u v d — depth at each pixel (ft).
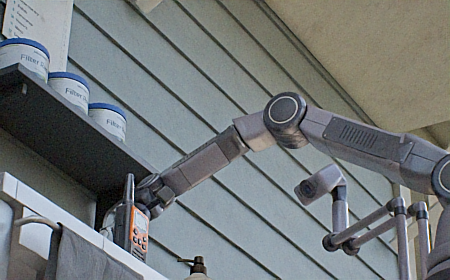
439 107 13.894
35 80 7.222
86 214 8.362
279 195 11.348
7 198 4.870
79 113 7.558
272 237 10.960
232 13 11.421
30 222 4.808
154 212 6.685
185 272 9.385
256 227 10.714
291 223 11.386
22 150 7.909
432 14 12.336
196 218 9.786
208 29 10.859
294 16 12.409
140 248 5.861
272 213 11.054
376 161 6.258
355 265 12.582
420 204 6.839
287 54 12.429
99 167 8.117
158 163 9.430
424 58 13.031
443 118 14.104
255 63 11.627
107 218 8.598
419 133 15.724
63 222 5.129
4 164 7.677
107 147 7.879
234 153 6.766
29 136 7.773
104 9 9.317
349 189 12.994
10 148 7.796
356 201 13.070
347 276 12.262
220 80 10.810
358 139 6.354
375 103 13.844
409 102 13.812
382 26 12.533
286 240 11.231
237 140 6.735
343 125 6.442
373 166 6.341
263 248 10.699
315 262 11.673
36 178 7.952
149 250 8.990
